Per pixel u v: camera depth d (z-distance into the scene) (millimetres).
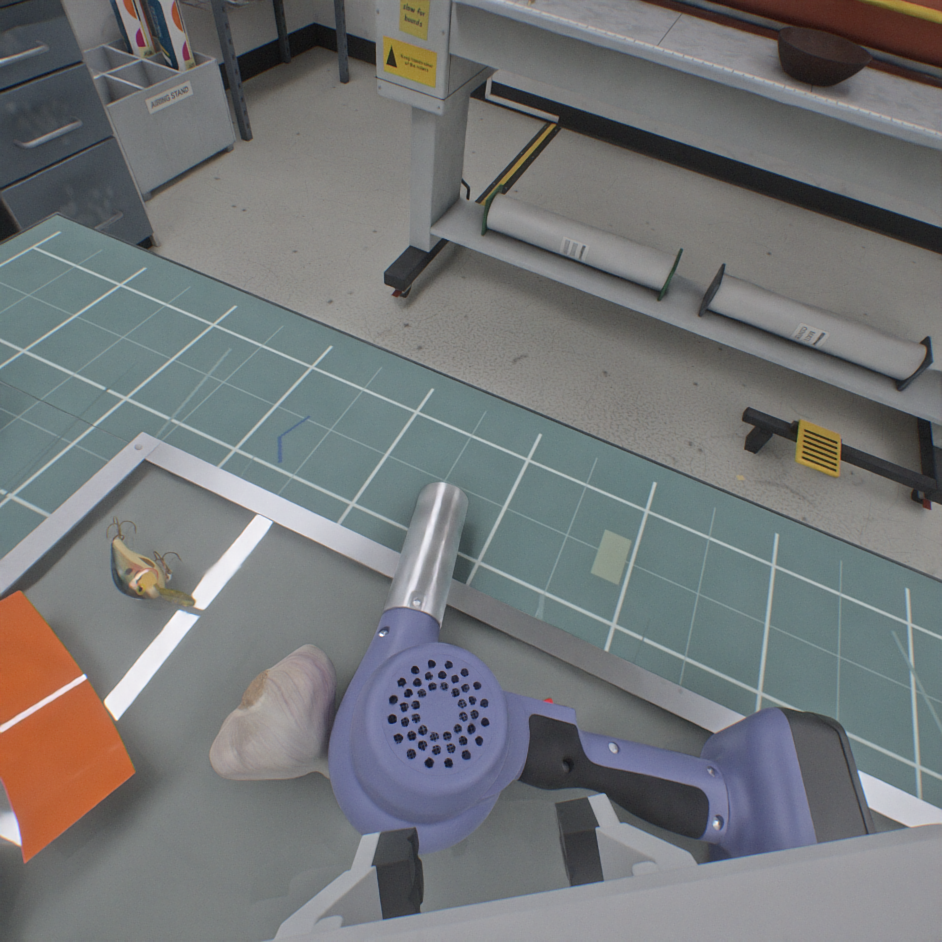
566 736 255
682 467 1614
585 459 433
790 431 1582
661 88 1180
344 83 2812
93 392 410
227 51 2092
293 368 449
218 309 478
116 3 1895
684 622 364
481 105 2874
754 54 1087
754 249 2383
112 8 1922
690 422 1725
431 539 329
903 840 99
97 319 453
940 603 398
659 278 1653
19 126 1344
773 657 357
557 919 93
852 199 2563
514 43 1231
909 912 84
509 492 406
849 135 1109
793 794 244
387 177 2341
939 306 2307
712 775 264
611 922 90
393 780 209
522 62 1252
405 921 99
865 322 2169
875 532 1565
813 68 984
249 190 2153
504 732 229
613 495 416
